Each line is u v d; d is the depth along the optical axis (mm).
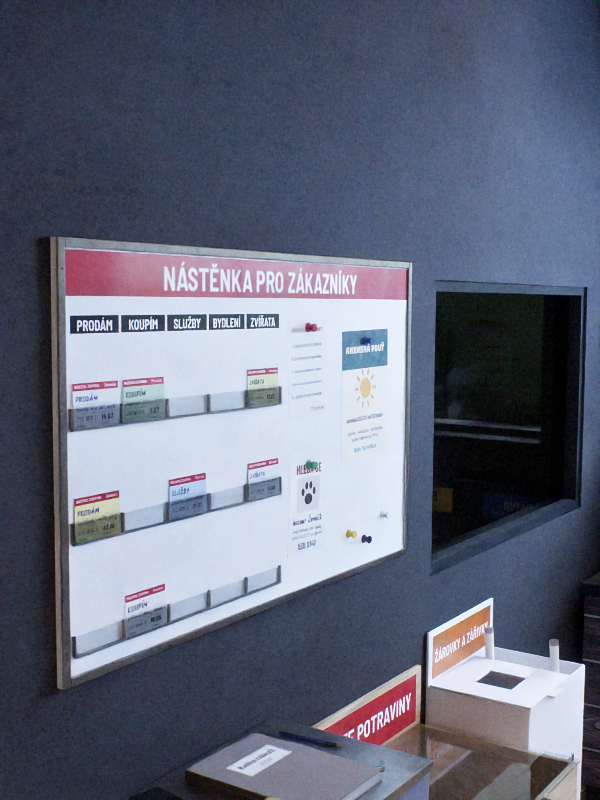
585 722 3812
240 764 1969
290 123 2203
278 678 2278
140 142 1834
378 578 2621
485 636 3068
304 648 2358
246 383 2104
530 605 3484
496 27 3021
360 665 2570
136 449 1850
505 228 3147
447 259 2840
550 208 3439
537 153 3323
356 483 2481
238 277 2063
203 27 1955
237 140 2058
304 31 2227
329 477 2381
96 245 1734
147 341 1858
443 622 2942
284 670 2296
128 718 1888
